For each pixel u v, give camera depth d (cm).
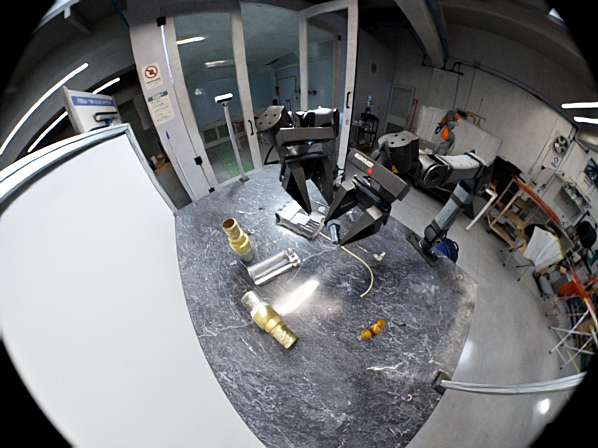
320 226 63.5
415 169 22.9
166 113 102.1
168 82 82.9
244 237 46.1
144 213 38.8
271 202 77.1
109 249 16.3
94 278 9.6
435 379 17.5
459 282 38.2
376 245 56.1
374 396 19.4
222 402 16.8
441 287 39.0
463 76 145.3
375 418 14.3
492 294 80.4
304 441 11.3
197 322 34.8
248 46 209.1
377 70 249.3
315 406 19.4
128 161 34.1
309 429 14.2
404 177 24.1
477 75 112.9
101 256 13.2
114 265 16.2
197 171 169.6
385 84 336.1
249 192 84.4
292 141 23.2
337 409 18.3
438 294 37.5
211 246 57.4
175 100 100.8
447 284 39.2
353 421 14.9
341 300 42.0
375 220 21.8
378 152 20.9
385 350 28.8
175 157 138.2
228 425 11.0
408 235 57.3
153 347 14.5
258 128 25.5
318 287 45.6
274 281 47.4
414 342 28.3
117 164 26.3
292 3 80.8
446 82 193.0
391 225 63.3
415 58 212.8
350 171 278.9
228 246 57.6
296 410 18.6
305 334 35.0
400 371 23.1
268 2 69.9
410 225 175.2
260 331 35.3
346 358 29.0
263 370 27.0
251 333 34.7
